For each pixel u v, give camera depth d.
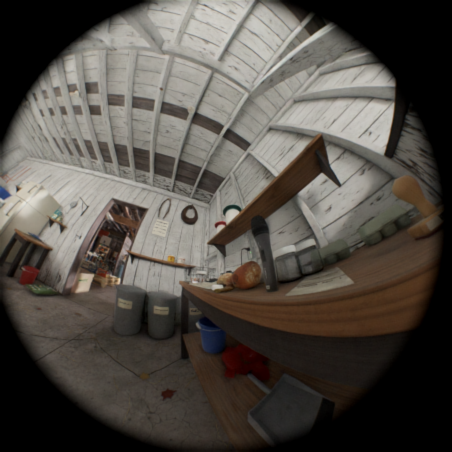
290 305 0.057
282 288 0.129
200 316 0.872
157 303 0.732
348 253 0.107
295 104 0.415
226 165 1.743
